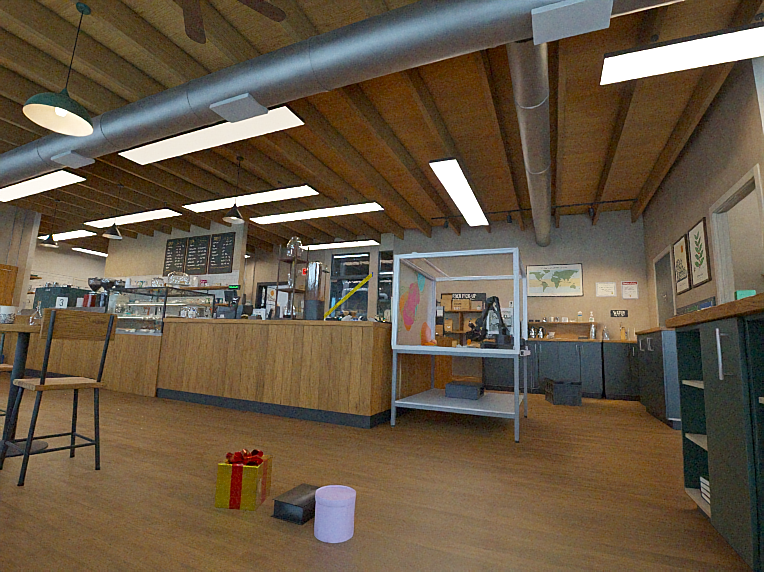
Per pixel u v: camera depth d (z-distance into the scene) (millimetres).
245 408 3849
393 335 3504
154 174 5638
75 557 1179
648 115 3945
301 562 1238
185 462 2176
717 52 2499
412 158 5147
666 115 3924
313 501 1574
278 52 2731
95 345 5019
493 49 3177
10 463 1964
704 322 1500
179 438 2682
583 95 3696
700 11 2676
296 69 2676
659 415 4132
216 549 1287
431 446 2782
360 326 3450
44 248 9637
